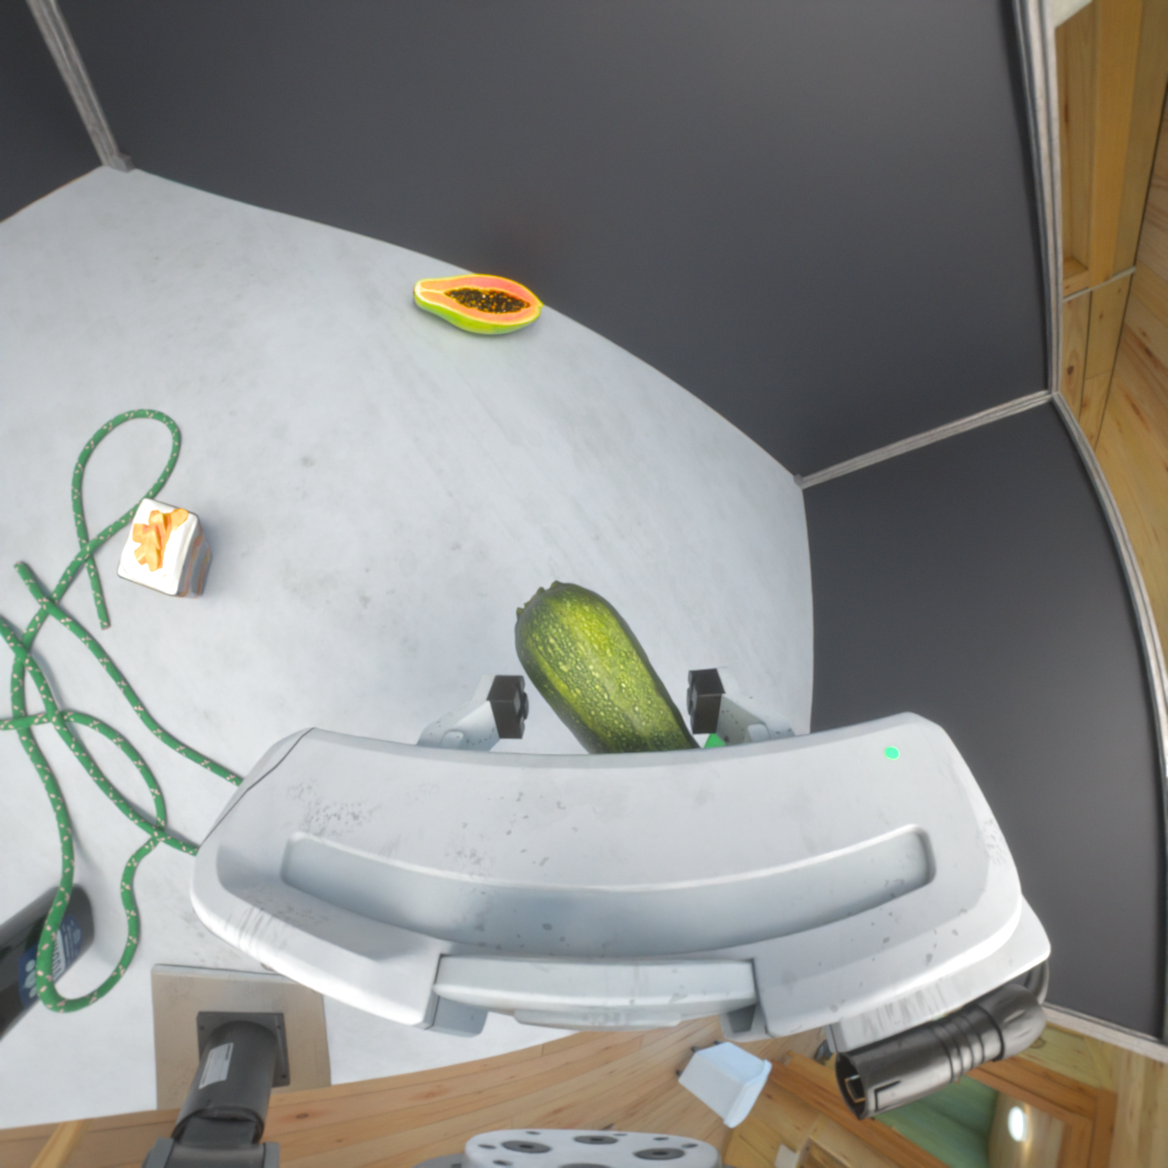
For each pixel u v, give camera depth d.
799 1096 1.155
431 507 0.378
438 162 0.266
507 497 0.429
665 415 0.618
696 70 0.157
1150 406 0.445
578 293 0.495
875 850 0.057
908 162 0.177
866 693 0.634
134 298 0.165
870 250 0.307
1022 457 0.411
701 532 0.606
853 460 0.747
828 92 0.145
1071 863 0.200
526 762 0.092
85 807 0.111
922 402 0.529
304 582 0.293
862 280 0.358
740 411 0.701
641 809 0.077
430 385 0.396
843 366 0.526
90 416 0.149
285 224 0.279
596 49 0.147
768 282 0.419
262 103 0.135
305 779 0.079
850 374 0.537
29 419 0.107
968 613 0.490
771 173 0.255
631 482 0.540
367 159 0.239
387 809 0.075
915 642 0.573
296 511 0.296
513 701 0.128
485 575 0.399
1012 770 0.337
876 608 0.662
